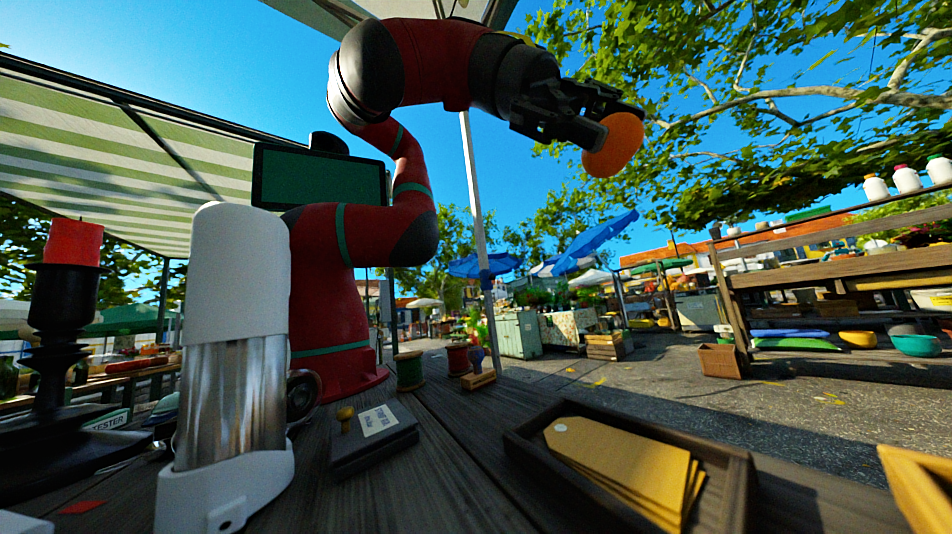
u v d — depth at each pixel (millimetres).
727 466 117
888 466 88
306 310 373
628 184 4857
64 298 231
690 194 3910
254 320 155
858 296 2820
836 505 97
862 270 1388
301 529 122
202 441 130
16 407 1071
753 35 5931
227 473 130
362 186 492
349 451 165
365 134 547
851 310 2505
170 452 234
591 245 2953
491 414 230
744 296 5548
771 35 6109
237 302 150
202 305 141
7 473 184
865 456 911
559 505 116
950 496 80
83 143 1190
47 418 209
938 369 1493
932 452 883
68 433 221
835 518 92
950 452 871
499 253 4406
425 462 167
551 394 260
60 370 227
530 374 2650
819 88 3496
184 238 2375
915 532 81
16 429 194
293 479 167
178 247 2593
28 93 955
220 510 123
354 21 723
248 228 161
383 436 181
